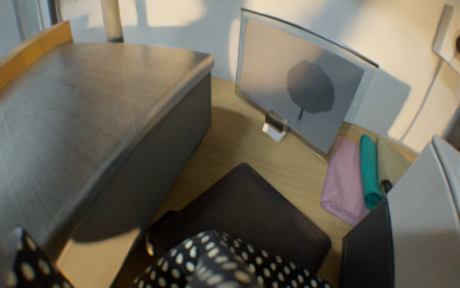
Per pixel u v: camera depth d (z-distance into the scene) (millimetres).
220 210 152
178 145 161
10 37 521
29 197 50
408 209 77
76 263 67
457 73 144
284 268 119
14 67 162
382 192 171
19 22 565
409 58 200
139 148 111
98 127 86
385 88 251
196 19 308
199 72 140
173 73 128
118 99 104
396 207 90
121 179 99
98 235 84
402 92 238
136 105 100
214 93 310
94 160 71
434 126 230
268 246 134
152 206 141
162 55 152
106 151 76
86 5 348
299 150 239
